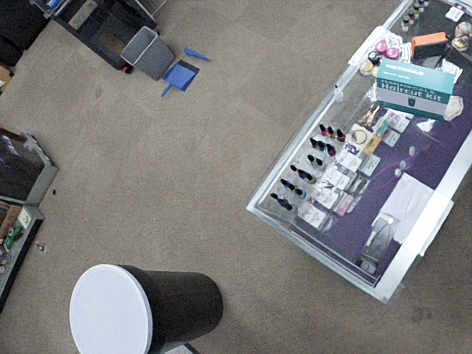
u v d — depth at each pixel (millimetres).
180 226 2003
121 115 2209
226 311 1875
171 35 2391
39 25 2391
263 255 1968
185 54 2338
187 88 2260
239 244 1982
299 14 2418
